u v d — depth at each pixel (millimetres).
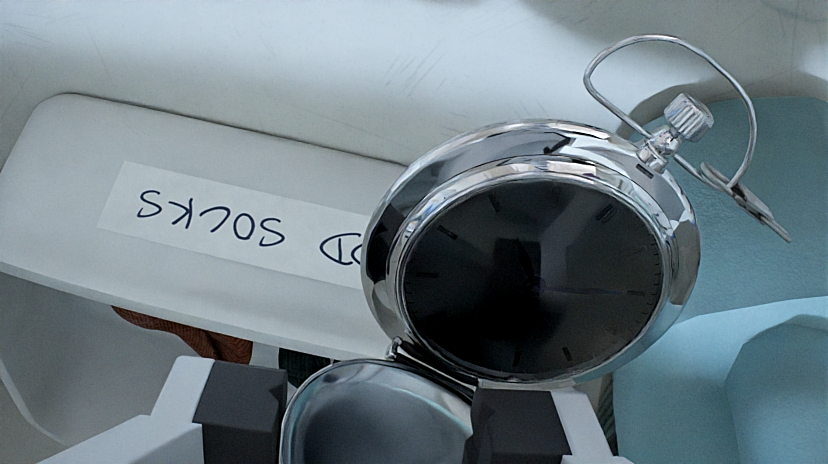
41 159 212
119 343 336
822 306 157
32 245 194
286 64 222
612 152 92
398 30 209
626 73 214
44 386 297
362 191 236
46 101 228
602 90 220
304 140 246
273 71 224
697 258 102
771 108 194
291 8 205
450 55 215
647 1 193
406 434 107
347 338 200
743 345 166
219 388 88
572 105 225
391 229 99
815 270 160
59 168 212
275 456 87
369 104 232
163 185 218
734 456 185
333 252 220
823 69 202
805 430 137
